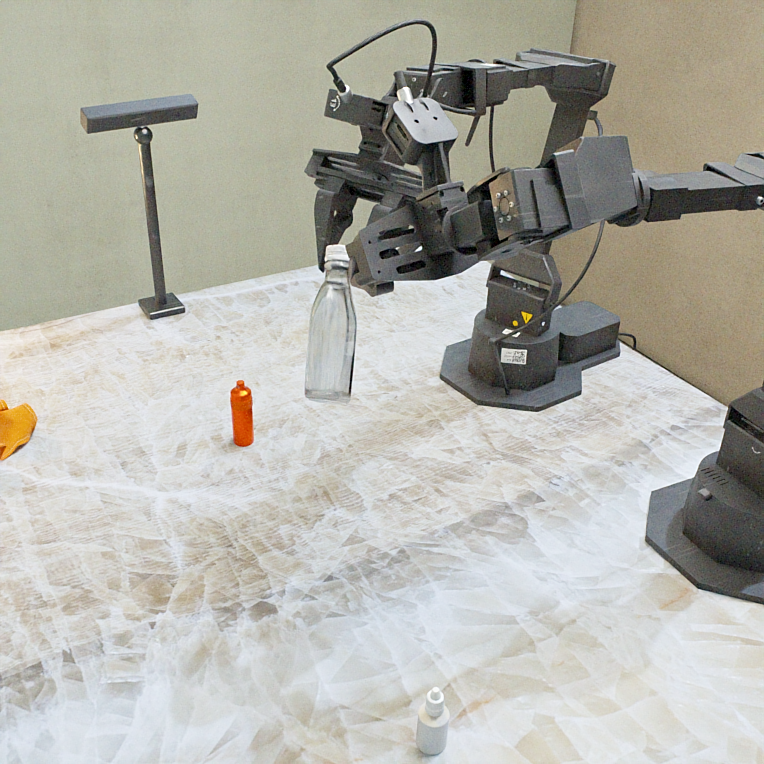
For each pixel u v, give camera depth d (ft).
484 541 3.364
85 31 7.282
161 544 3.301
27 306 8.112
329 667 2.840
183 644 2.903
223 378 4.299
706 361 9.048
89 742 2.588
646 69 8.845
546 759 2.582
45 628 2.945
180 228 8.478
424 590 3.139
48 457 3.730
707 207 2.393
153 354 4.473
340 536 3.365
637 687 2.809
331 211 2.965
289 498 3.547
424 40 8.804
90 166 7.802
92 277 8.282
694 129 8.505
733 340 8.686
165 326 4.725
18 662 2.824
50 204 7.788
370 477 3.676
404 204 2.915
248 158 8.482
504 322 4.257
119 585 3.119
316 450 3.824
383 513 3.485
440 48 8.932
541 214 2.144
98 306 8.444
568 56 3.697
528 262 4.108
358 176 2.974
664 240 9.160
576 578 3.211
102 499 3.510
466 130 9.542
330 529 3.397
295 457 3.778
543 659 2.893
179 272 8.686
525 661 2.884
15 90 7.234
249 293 5.085
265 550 3.289
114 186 7.986
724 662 2.905
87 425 3.934
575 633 2.991
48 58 7.242
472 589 3.150
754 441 3.171
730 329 8.686
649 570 3.258
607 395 4.267
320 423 3.998
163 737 2.608
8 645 2.881
